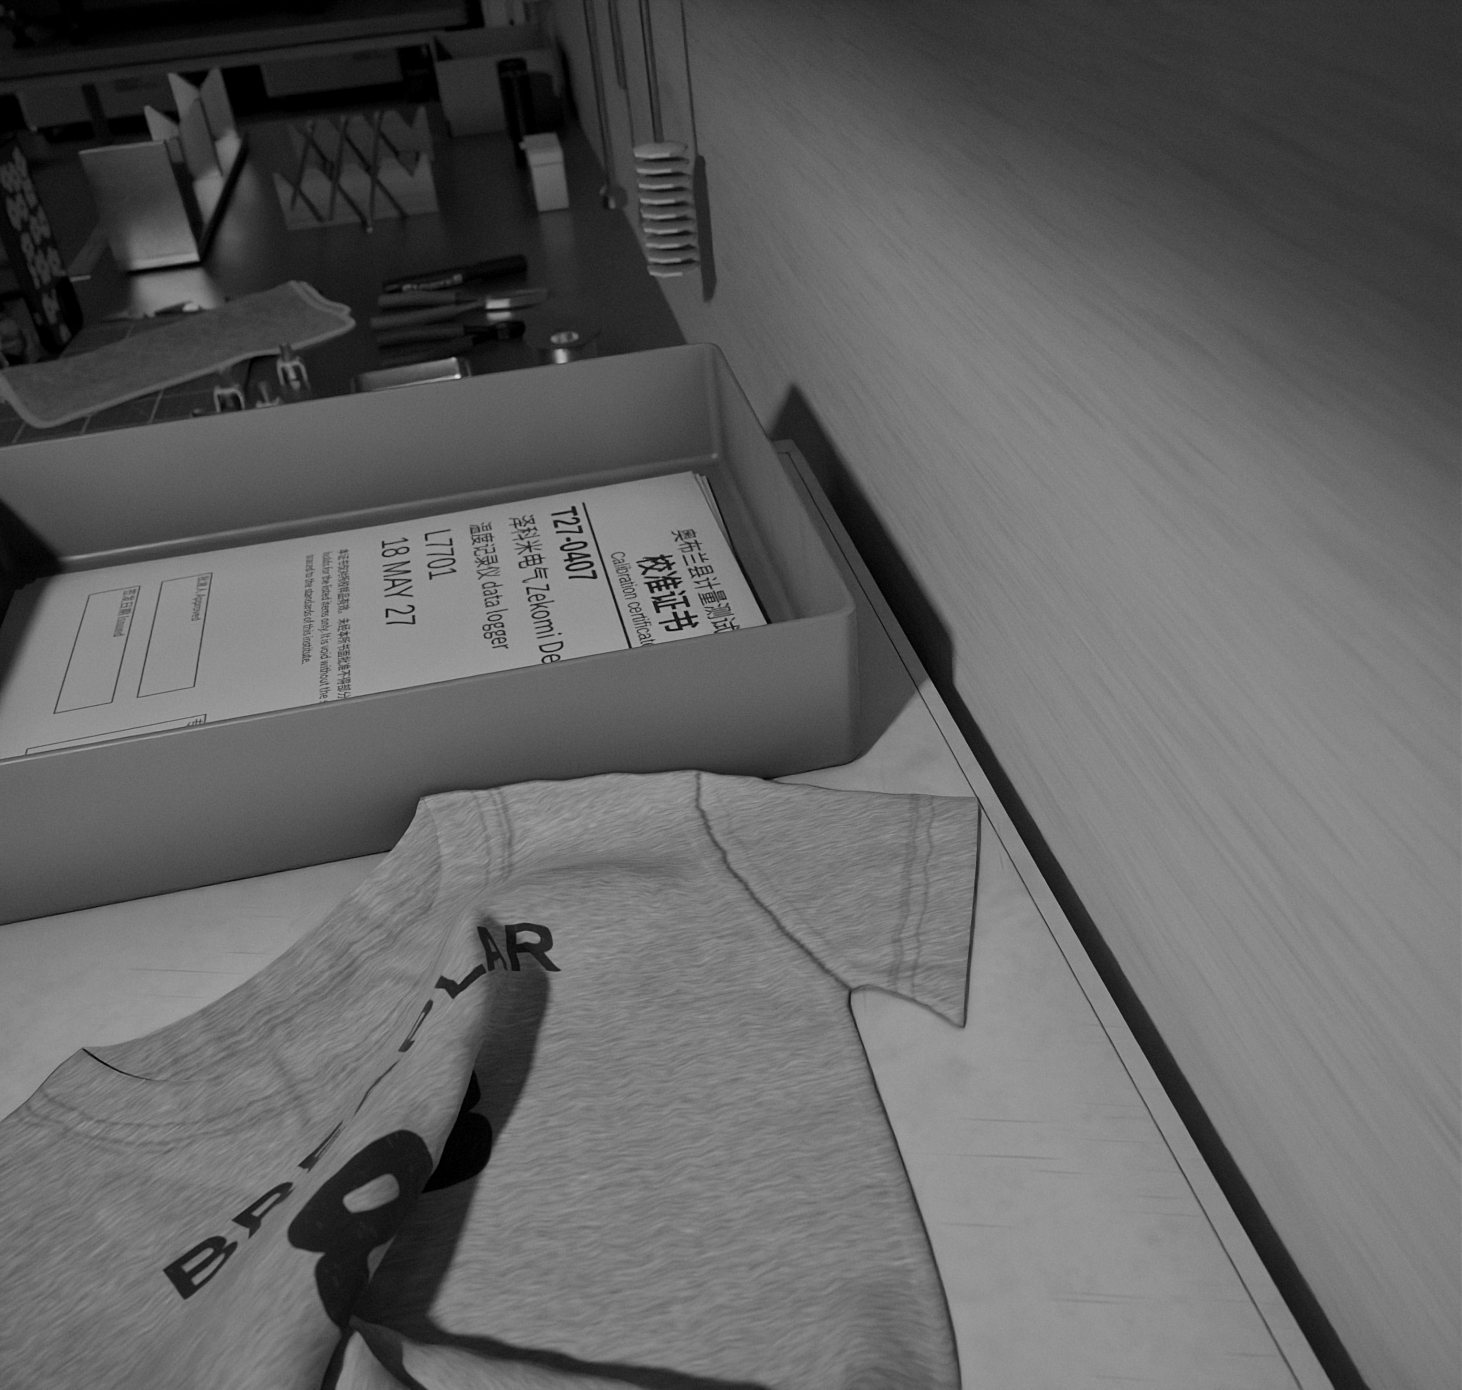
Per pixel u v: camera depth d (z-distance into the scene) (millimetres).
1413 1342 281
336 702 414
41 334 1206
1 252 4386
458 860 437
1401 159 218
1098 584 372
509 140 1762
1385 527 240
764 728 452
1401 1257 280
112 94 5710
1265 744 297
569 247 1374
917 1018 378
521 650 532
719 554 581
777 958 396
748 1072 364
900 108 465
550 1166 344
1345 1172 296
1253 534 285
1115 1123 345
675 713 441
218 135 1822
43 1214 344
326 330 1220
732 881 424
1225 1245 317
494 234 1429
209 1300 310
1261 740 298
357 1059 377
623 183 1419
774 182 687
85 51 2727
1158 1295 308
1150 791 363
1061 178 347
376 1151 319
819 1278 314
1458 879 238
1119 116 310
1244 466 284
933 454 502
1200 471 303
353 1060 377
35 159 5571
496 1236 330
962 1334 304
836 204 574
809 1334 303
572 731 437
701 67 834
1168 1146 340
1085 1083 356
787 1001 383
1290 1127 318
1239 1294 307
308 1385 277
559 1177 342
